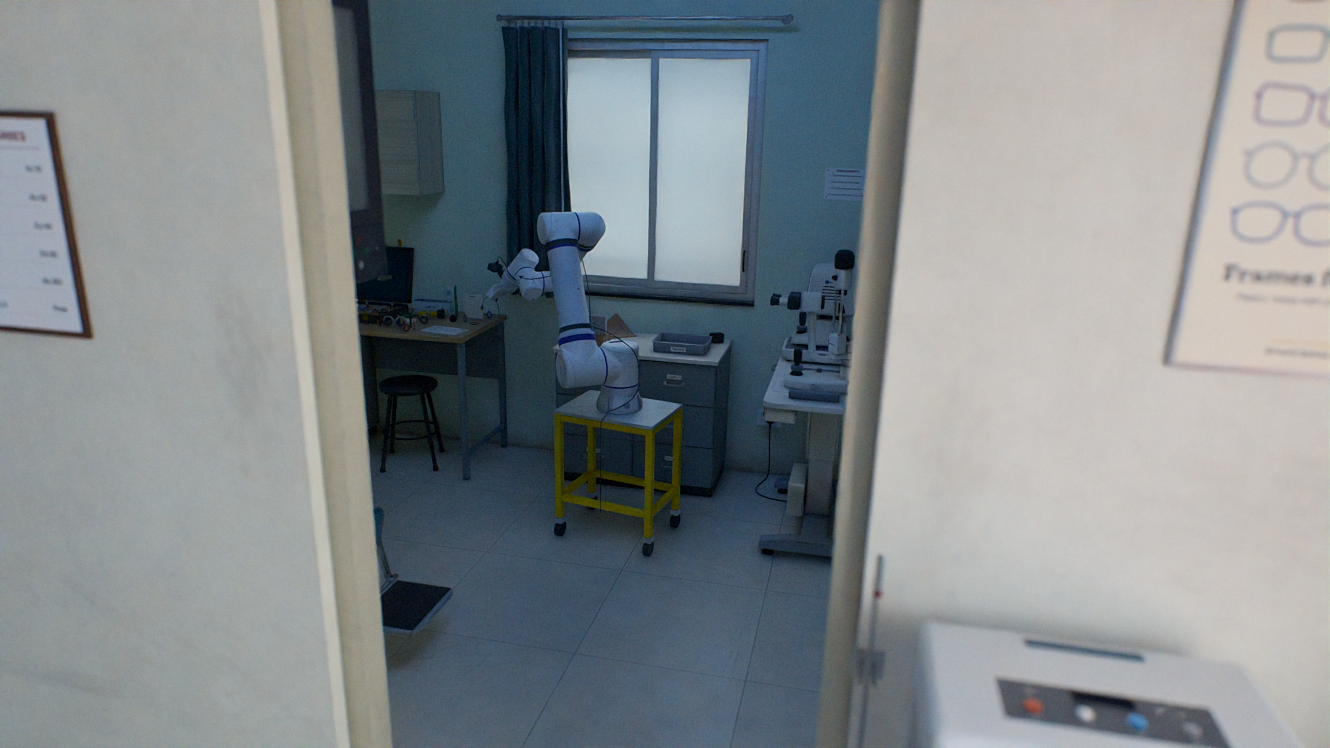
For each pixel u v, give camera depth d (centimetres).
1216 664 137.0
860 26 389.0
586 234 367.7
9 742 220.6
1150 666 136.0
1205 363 132.2
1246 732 121.5
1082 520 143.9
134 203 167.5
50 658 208.5
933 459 146.6
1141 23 122.4
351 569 185.8
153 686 203.4
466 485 434.8
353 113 205.6
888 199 140.4
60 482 192.0
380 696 200.6
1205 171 125.1
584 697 277.7
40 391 185.9
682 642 308.4
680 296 444.8
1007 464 144.1
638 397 370.1
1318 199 122.9
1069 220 131.6
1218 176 124.8
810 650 305.6
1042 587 148.7
